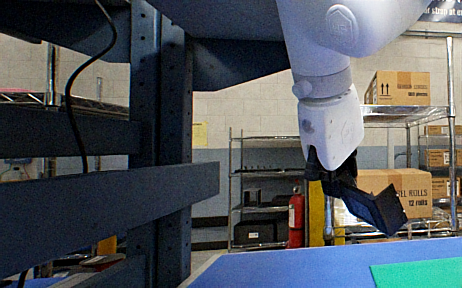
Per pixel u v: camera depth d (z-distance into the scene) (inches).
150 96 28.36
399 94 46.10
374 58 173.67
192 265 133.78
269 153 161.19
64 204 15.43
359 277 28.85
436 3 181.41
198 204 154.00
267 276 29.39
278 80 163.74
